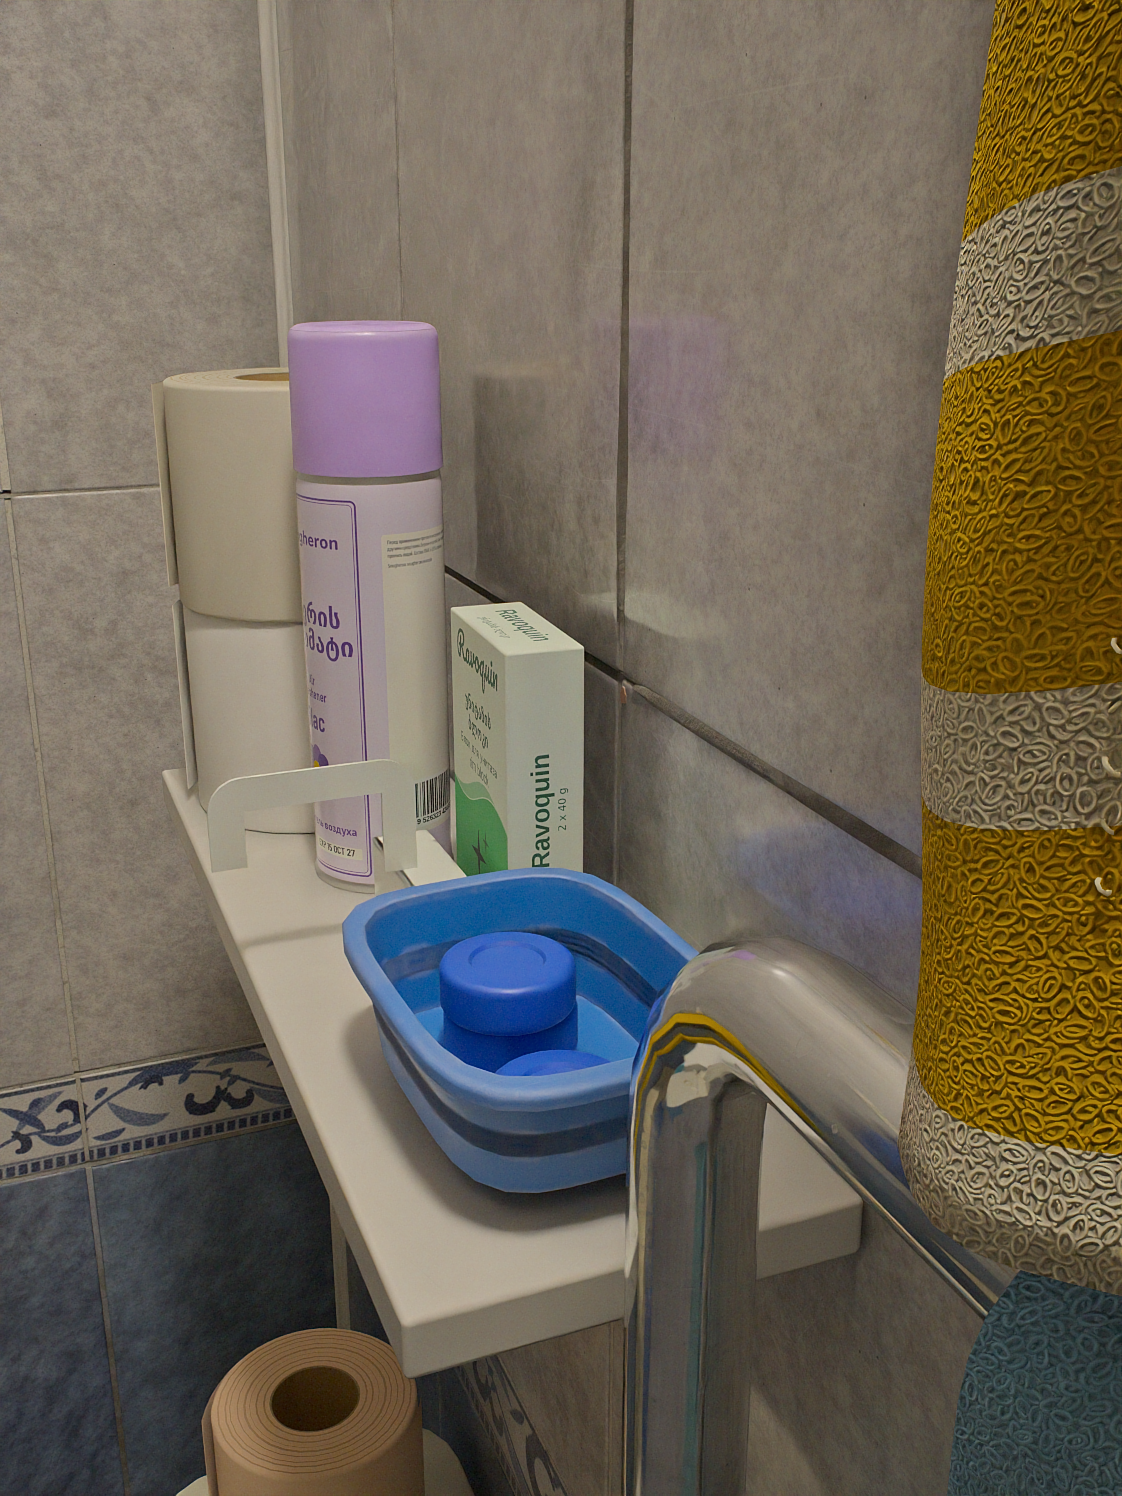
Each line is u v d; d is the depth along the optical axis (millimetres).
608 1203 391
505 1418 762
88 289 872
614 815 529
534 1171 379
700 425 431
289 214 888
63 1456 1103
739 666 426
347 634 547
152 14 842
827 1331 425
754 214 388
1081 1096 156
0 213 843
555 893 483
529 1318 362
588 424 507
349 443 523
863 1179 222
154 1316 1096
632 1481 333
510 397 574
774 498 396
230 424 581
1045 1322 172
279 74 868
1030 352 143
